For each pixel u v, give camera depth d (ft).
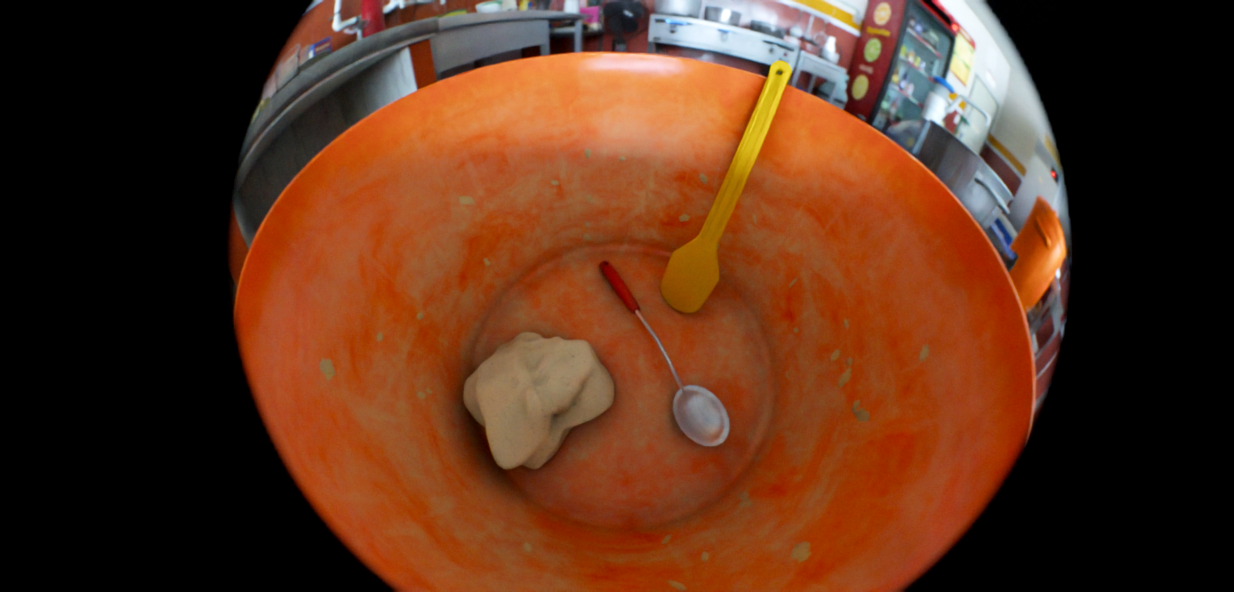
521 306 1.247
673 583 0.282
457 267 0.936
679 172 1.253
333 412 0.207
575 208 1.342
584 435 0.879
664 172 1.271
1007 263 0.782
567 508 0.659
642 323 1.260
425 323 0.741
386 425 0.364
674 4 4.336
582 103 1.015
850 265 0.777
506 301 1.250
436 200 0.778
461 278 0.963
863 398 0.542
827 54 4.353
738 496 0.651
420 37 1.094
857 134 0.678
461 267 0.958
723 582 0.251
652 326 1.253
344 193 0.404
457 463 0.527
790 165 0.944
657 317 1.290
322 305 0.301
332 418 0.193
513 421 0.717
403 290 0.653
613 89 1.006
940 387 0.300
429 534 0.191
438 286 0.835
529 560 0.301
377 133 0.474
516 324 1.175
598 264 1.485
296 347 0.169
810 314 0.948
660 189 1.334
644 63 0.940
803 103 0.798
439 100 0.642
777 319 1.143
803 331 0.971
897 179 0.581
